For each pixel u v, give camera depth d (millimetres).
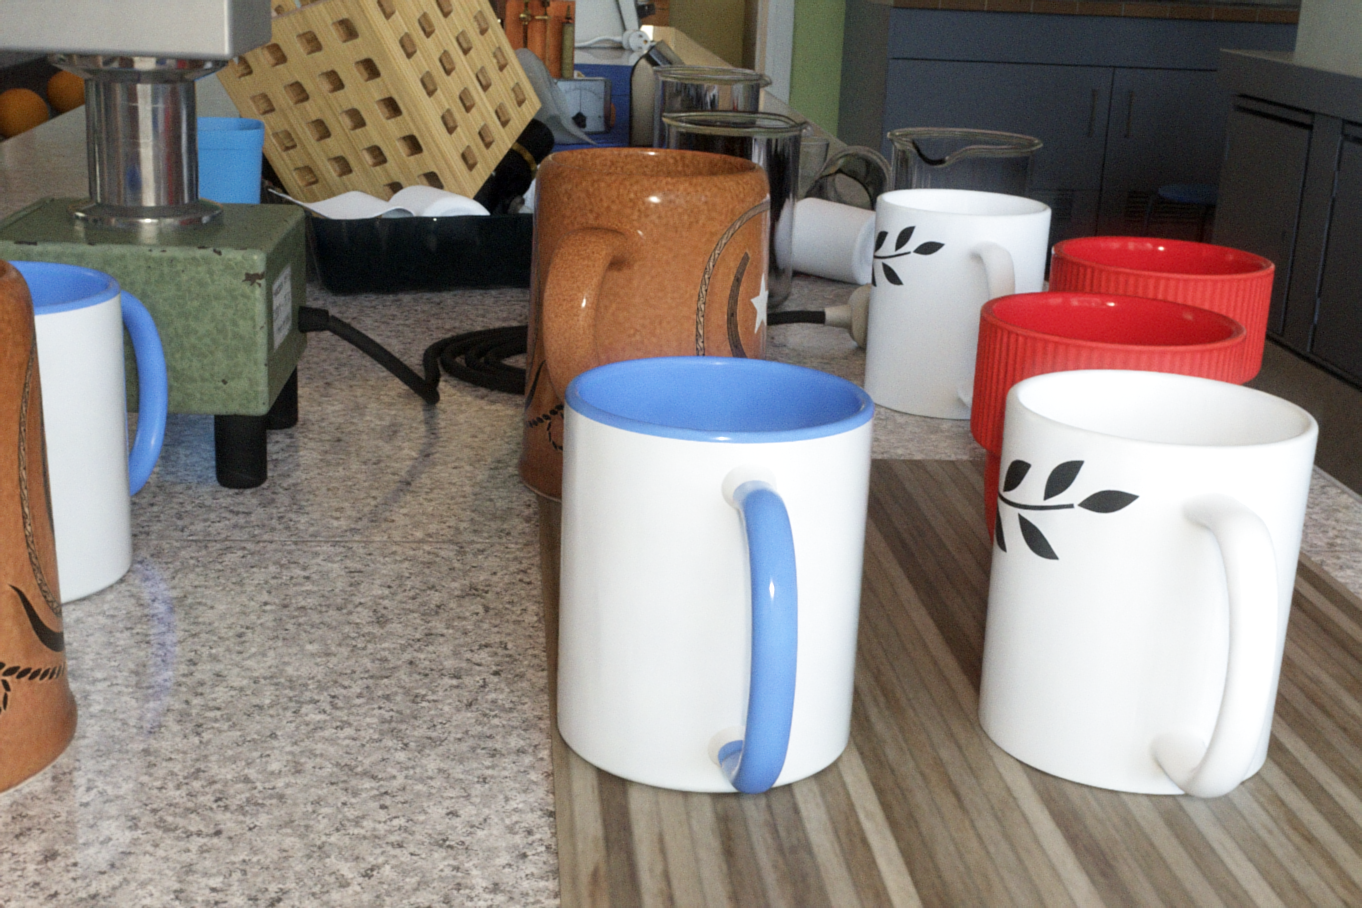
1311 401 3507
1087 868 439
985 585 626
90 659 537
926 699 531
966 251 821
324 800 459
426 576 616
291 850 434
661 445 441
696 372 513
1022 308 615
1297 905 427
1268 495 459
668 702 459
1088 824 461
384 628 570
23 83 2710
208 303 671
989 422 581
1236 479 453
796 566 453
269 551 633
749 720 422
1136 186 5982
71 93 2609
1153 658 466
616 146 1779
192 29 651
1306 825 466
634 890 420
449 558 634
